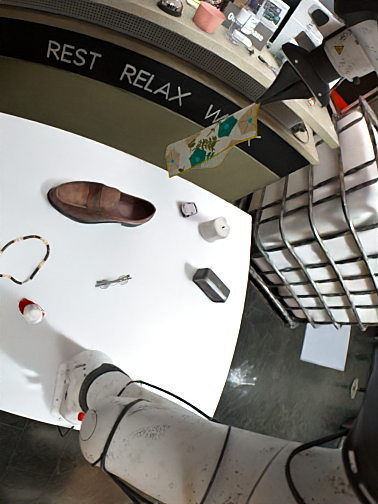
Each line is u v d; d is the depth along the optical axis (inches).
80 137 27.61
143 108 38.13
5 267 24.95
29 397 22.61
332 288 29.50
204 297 24.13
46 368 23.14
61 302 24.30
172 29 18.34
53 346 23.54
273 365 49.88
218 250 25.10
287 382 48.24
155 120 39.52
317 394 45.64
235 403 48.58
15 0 26.63
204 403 21.80
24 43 33.57
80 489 45.99
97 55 31.22
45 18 27.45
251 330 52.40
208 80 25.84
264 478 3.12
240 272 24.57
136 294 24.34
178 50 25.06
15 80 42.88
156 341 23.41
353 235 19.31
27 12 27.21
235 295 24.07
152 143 45.83
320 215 26.40
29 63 37.66
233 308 23.79
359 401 40.52
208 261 24.88
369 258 17.65
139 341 23.46
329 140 16.01
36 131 27.74
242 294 24.06
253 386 49.17
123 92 36.65
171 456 6.70
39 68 38.16
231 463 4.52
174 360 22.96
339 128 23.11
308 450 2.72
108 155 27.19
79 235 25.48
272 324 52.36
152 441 7.74
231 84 25.06
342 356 46.99
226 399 49.04
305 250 32.52
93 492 45.65
